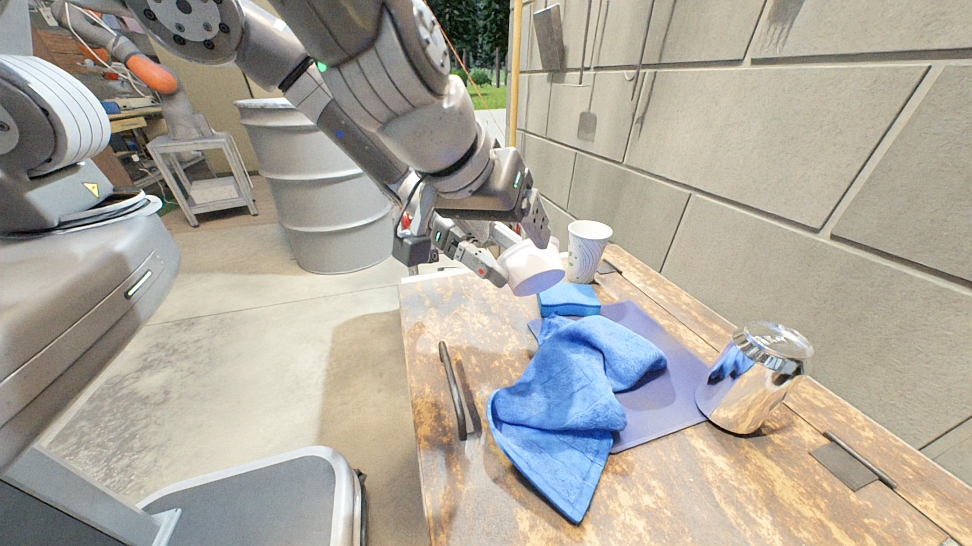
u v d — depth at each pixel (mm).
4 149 267
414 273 747
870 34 332
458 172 231
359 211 1627
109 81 2640
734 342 315
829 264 395
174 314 1445
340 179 1493
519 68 1135
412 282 610
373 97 174
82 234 302
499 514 285
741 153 473
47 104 273
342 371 1164
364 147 407
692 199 568
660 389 396
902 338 345
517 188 264
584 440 338
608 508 289
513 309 539
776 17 406
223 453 908
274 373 1156
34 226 292
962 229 297
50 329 216
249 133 1398
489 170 251
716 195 525
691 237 577
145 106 2600
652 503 292
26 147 274
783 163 424
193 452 910
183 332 1342
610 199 775
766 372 290
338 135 392
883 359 362
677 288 595
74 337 230
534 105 1072
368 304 1510
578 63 809
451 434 349
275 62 325
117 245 290
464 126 209
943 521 280
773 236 450
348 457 899
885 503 291
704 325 505
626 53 653
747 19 437
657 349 397
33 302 214
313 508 584
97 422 988
